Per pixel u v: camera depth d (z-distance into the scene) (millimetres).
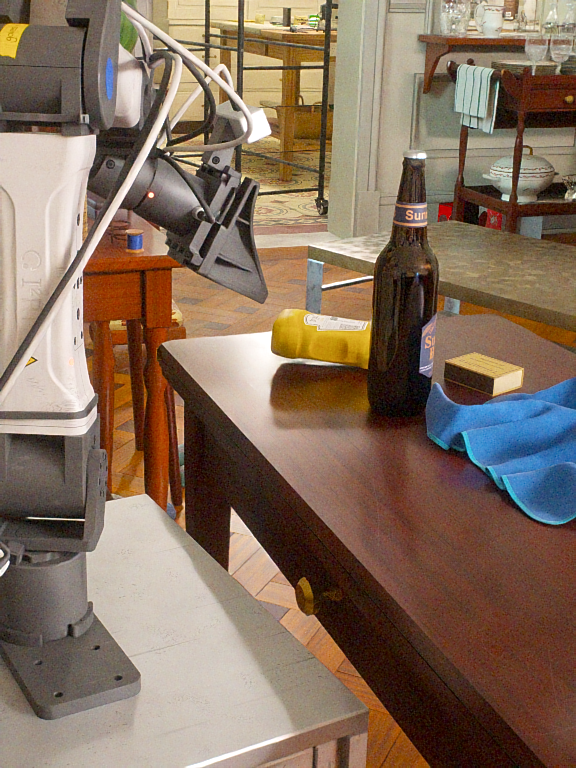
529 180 4688
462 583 774
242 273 1094
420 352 1040
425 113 5089
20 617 775
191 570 903
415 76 5001
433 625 723
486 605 748
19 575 764
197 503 1275
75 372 760
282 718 727
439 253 3035
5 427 758
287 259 4826
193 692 750
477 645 703
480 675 673
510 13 7682
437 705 782
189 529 1310
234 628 825
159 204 1039
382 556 807
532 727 628
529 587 772
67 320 746
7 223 729
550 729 627
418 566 795
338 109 5144
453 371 1157
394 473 943
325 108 5583
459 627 722
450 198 5248
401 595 757
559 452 940
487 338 1307
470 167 5258
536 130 5320
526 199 4769
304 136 6773
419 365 1044
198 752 693
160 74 8409
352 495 900
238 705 739
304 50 6474
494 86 4426
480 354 1185
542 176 4705
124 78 906
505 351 1263
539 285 2746
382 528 848
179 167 1011
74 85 704
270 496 963
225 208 1071
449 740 770
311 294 3110
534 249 3117
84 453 764
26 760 681
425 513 874
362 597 801
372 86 4936
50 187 721
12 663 758
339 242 3122
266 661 787
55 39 707
